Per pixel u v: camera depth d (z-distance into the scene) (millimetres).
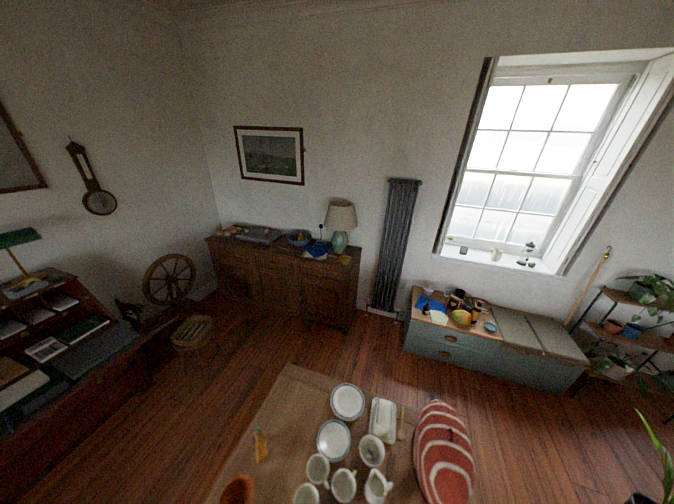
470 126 1737
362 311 2789
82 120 1601
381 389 1938
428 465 794
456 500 724
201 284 2867
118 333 1428
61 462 1452
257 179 2486
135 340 1409
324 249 2343
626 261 1739
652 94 1387
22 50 1317
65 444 1414
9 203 1370
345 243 2196
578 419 1778
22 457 1244
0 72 1262
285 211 2568
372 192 2149
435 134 1785
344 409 1078
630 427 1740
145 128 1975
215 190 2770
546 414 1803
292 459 921
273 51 1903
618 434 1695
